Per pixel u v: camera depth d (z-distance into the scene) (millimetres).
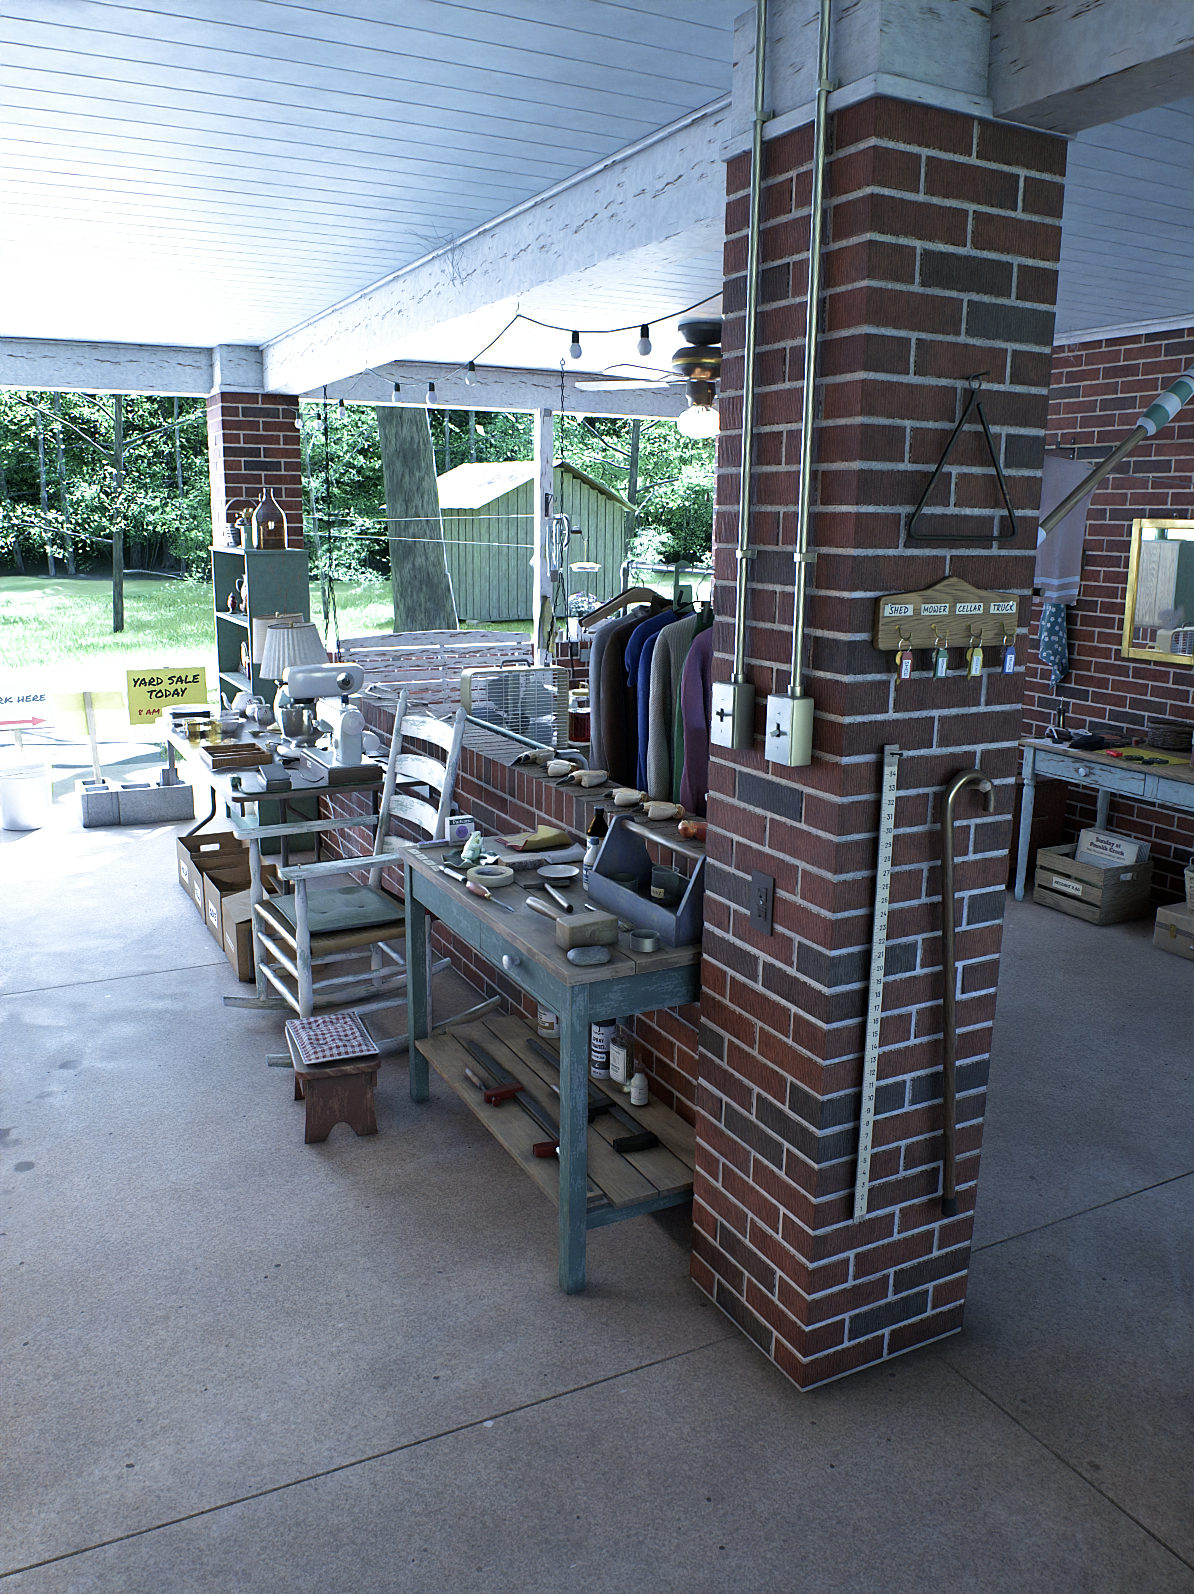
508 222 3589
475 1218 2954
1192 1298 2655
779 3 2029
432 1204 3013
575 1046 2534
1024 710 6088
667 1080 3183
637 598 4029
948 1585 1920
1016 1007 4283
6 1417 2256
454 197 3412
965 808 2232
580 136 2848
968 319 2007
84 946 4775
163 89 2530
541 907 2772
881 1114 2302
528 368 7358
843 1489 2120
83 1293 2634
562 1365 2437
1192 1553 1975
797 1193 2314
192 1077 3675
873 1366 2440
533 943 2648
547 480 7381
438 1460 2180
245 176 3200
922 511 2050
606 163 3006
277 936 4094
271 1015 4144
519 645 7355
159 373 6464
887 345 1944
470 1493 2104
